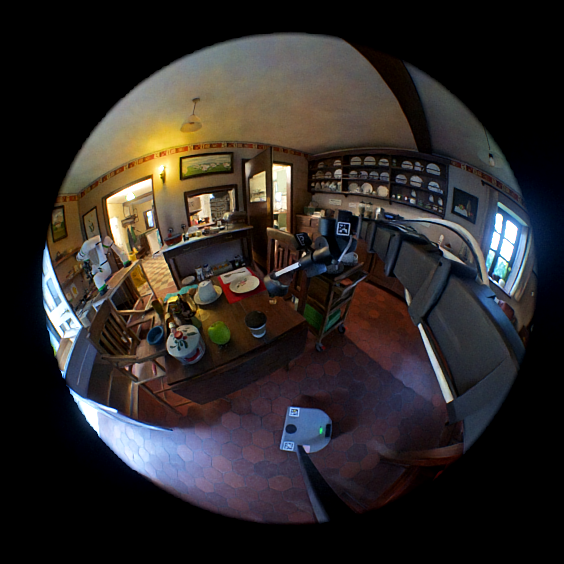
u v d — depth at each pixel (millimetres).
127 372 278
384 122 679
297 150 2300
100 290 539
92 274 542
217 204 7599
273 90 455
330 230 305
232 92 385
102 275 570
